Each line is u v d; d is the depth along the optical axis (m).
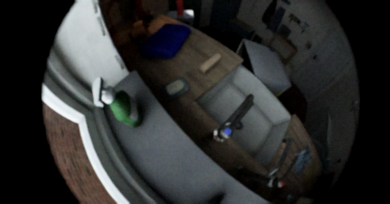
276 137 0.576
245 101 0.278
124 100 0.180
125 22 0.839
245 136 0.697
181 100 0.491
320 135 0.834
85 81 0.162
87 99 0.165
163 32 0.611
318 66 1.120
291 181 0.332
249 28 1.876
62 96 0.063
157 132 0.246
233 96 0.820
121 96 0.173
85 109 0.158
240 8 1.777
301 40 1.191
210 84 0.544
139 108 0.253
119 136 0.222
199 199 0.182
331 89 0.911
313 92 1.537
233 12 1.823
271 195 0.306
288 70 1.739
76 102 0.122
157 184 0.188
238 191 0.196
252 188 0.333
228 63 0.624
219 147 0.422
